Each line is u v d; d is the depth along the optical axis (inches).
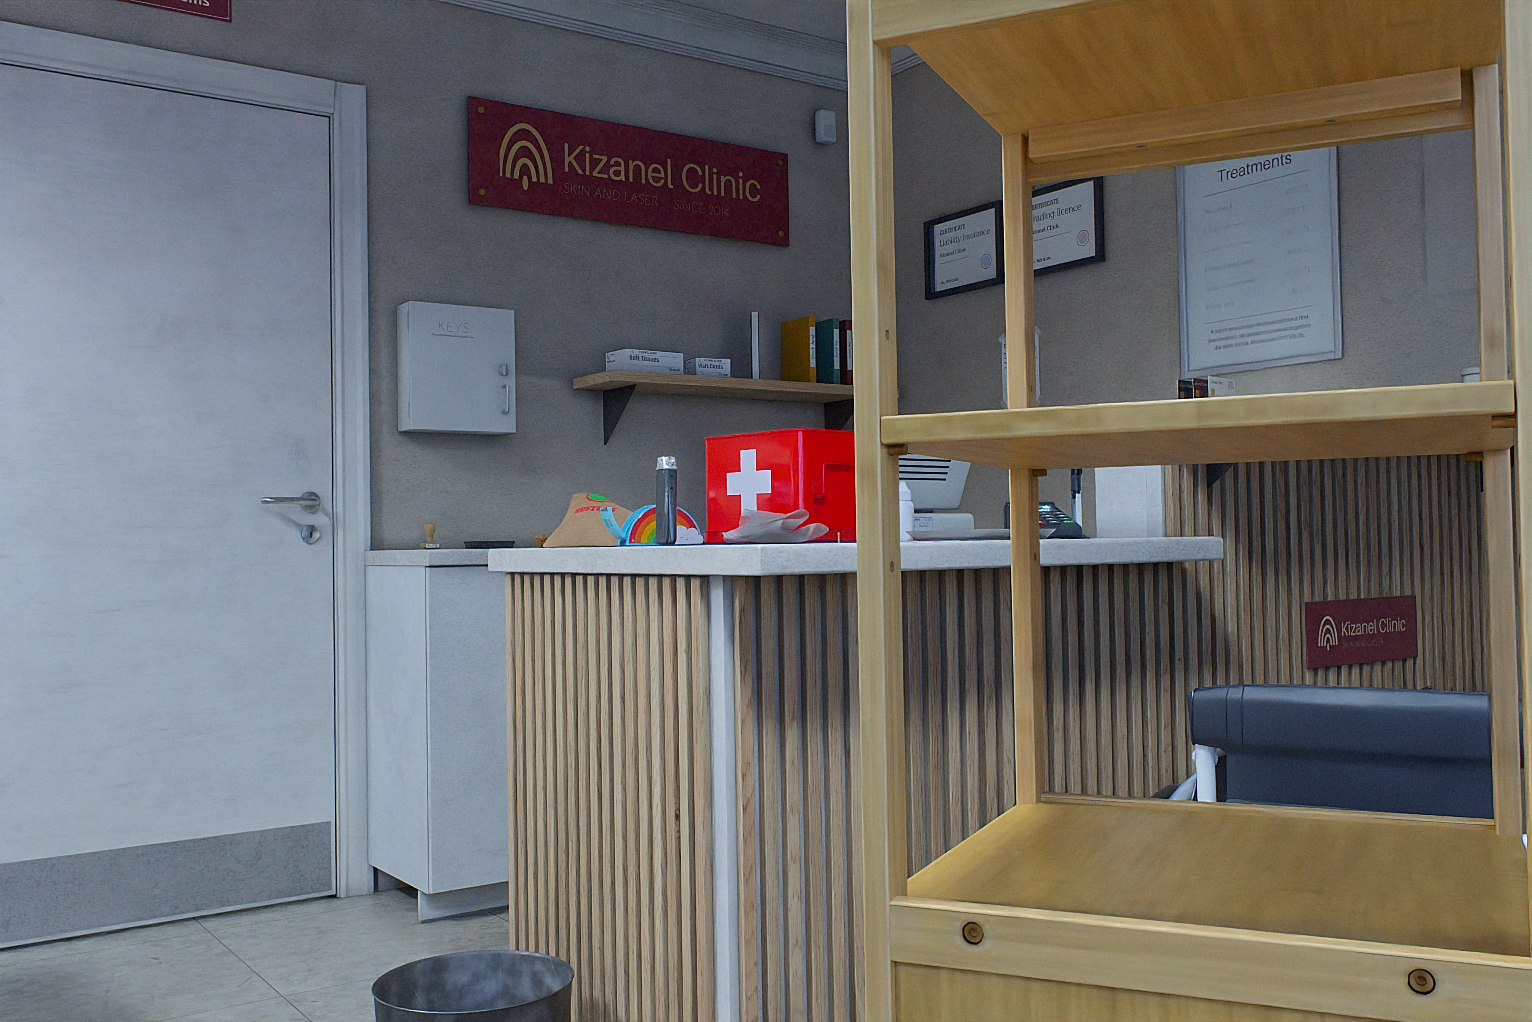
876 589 27.66
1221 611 92.44
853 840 73.95
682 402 168.23
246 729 137.58
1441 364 119.35
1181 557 83.84
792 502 77.19
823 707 73.68
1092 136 37.58
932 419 27.23
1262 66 33.54
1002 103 36.02
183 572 134.66
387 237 147.65
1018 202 38.62
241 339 138.50
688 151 168.15
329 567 142.82
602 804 79.47
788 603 72.01
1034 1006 26.46
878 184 28.04
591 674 80.58
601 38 163.39
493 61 155.35
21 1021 106.14
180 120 135.85
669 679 73.46
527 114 155.95
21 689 126.37
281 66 141.81
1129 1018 25.70
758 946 70.94
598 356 161.80
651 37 166.70
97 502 130.49
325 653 142.30
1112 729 86.63
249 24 140.11
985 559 74.48
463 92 153.16
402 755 135.57
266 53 140.98
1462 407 23.29
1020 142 38.65
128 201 132.89
